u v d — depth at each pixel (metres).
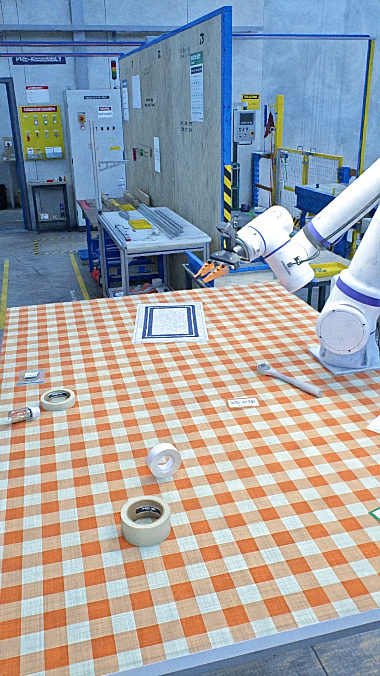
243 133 8.130
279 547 1.149
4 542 1.180
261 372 1.867
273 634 0.964
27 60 7.584
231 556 1.129
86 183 7.954
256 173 8.906
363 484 1.330
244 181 9.011
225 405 1.690
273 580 1.070
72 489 1.338
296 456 1.440
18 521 1.239
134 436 1.544
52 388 1.818
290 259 1.697
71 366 1.968
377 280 1.601
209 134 3.640
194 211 4.195
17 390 1.811
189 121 4.032
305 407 1.668
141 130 5.673
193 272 3.388
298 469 1.389
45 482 1.365
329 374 1.865
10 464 1.437
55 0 7.421
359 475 1.362
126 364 1.973
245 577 1.078
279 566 1.102
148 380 1.855
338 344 1.685
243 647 0.958
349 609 1.005
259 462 1.420
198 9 7.918
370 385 1.787
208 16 3.382
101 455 1.464
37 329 2.302
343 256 6.414
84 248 7.299
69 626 0.986
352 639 1.934
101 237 4.636
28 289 5.720
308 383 1.809
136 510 1.224
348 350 1.689
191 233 3.709
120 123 7.784
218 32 3.257
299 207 6.199
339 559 1.115
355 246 6.293
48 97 7.814
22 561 1.130
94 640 0.959
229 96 3.309
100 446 1.503
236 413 1.646
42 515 1.255
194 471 1.392
